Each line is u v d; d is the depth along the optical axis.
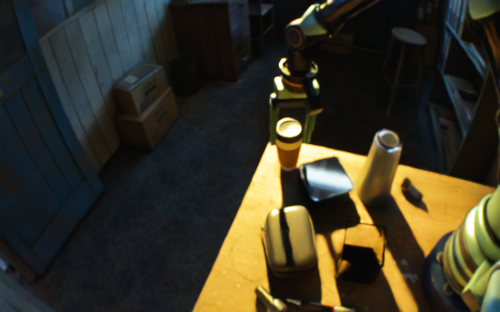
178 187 1.805
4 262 1.210
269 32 3.509
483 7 0.183
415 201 0.564
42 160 1.268
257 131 2.134
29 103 1.111
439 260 0.407
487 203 0.314
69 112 1.563
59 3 1.319
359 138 1.995
